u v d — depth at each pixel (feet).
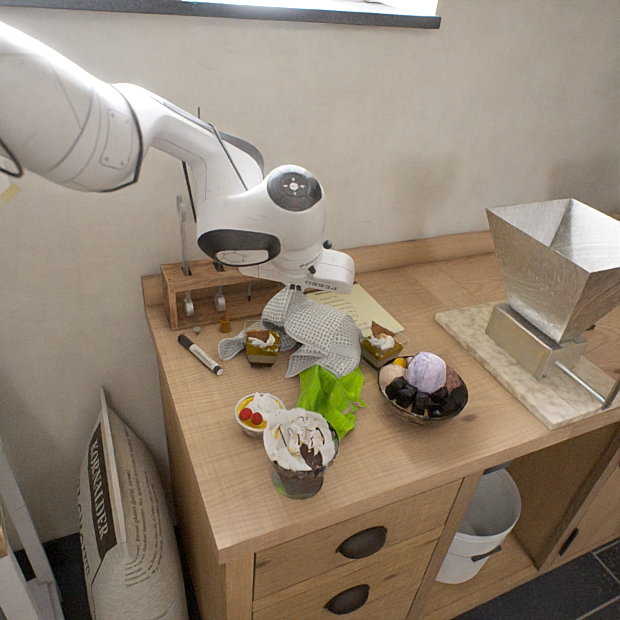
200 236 2.190
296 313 3.279
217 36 2.949
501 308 3.490
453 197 4.391
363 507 2.557
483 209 4.621
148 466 3.913
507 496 4.616
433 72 3.643
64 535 4.777
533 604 5.015
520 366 3.387
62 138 1.486
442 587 4.617
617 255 3.130
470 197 4.472
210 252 2.223
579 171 4.862
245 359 3.299
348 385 3.135
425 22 3.308
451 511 3.197
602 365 3.569
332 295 3.980
